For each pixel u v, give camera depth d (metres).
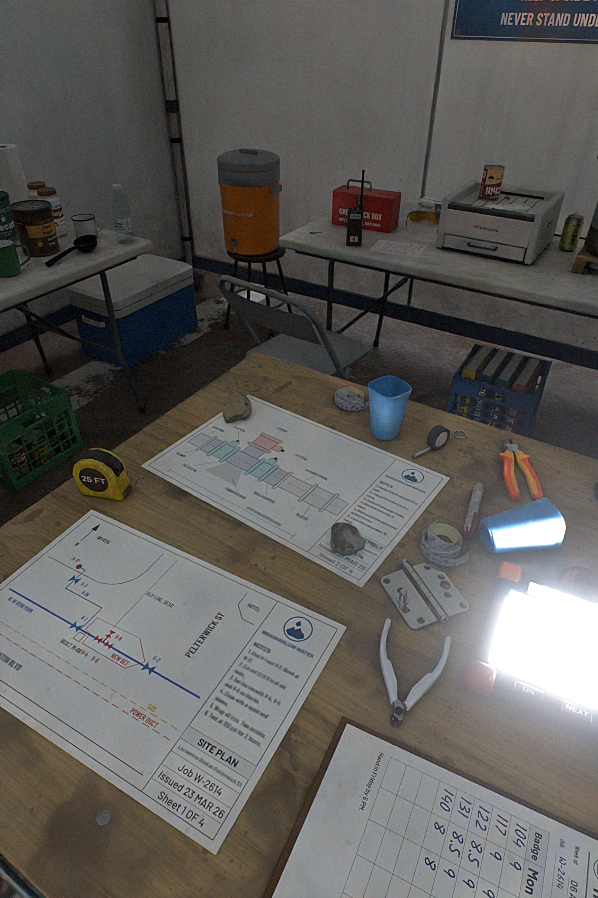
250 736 0.614
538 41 2.207
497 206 2.130
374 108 2.657
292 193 3.103
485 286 1.970
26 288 1.886
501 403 2.318
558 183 2.419
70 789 0.572
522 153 2.433
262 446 1.017
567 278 1.980
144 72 3.006
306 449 1.011
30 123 2.587
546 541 0.802
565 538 0.847
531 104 2.329
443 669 0.674
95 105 2.830
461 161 2.578
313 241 2.272
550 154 2.380
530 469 0.952
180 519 0.873
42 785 0.575
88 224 2.226
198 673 0.671
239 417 1.060
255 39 2.785
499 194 2.201
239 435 1.043
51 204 2.211
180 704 0.641
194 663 0.681
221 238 3.516
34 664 0.679
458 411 2.437
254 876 0.516
